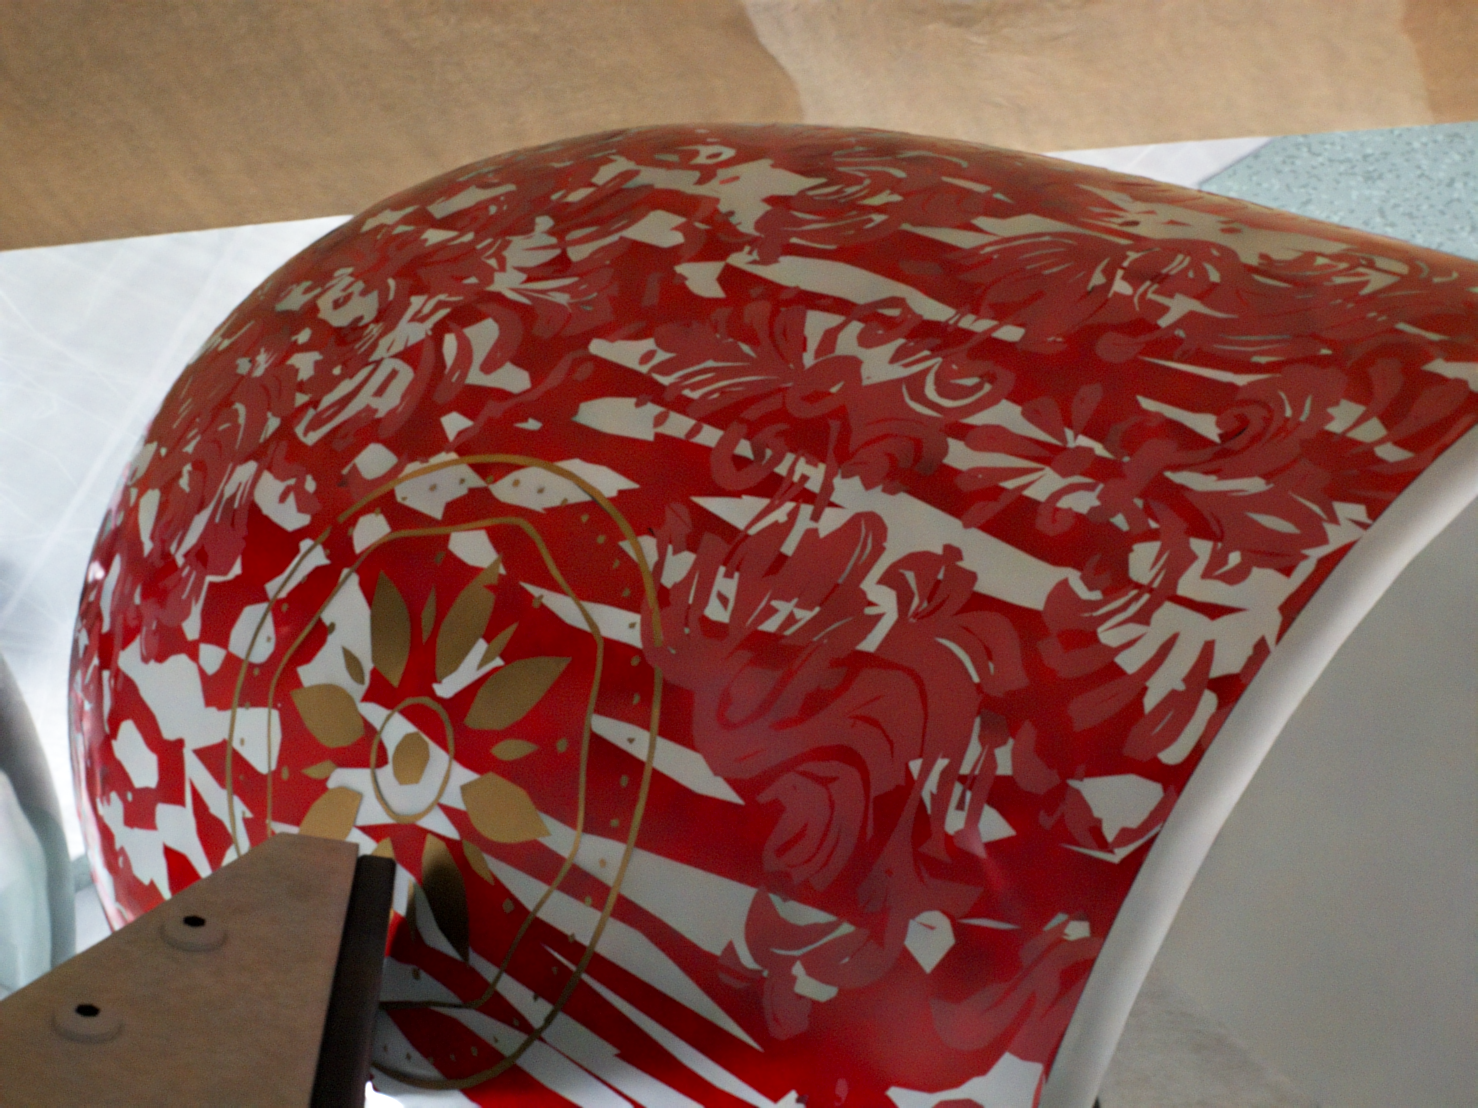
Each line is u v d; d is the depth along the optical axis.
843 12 0.220
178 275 0.273
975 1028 0.125
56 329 0.285
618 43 0.227
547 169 0.180
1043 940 0.124
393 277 0.175
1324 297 0.144
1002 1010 0.125
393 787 0.153
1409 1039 0.202
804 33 0.223
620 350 0.157
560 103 0.235
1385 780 0.205
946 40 0.221
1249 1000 0.211
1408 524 0.127
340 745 0.157
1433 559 0.196
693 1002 0.136
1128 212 0.158
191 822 0.168
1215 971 0.213
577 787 0.144
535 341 0.162
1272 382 0.137
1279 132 0.225
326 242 0.189
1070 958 0.123
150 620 0.175
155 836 0.172
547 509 0.153
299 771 0.159
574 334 0.160
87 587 0.189
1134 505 0.133
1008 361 0.145
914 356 0.147
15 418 0.302
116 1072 0.126
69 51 0.237
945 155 0.171
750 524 0.144
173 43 0.234
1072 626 0.130
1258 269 0.148
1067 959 0.123
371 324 0.172
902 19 0.219
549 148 0.187
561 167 0.180
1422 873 0.203
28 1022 0.128
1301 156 1.718
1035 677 0.130
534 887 0.145
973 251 0.155
